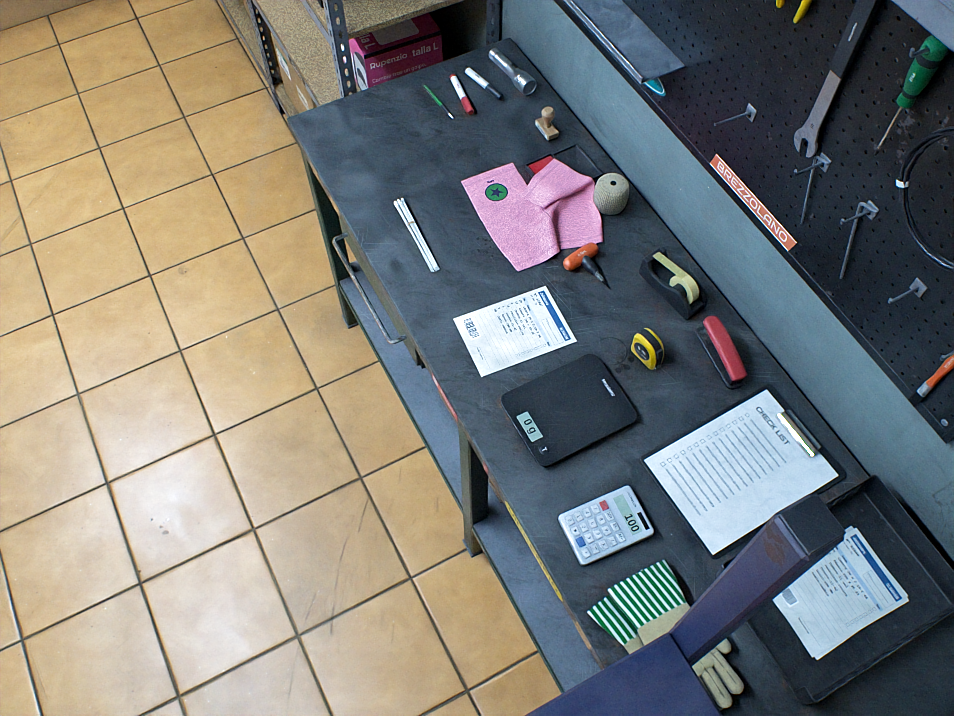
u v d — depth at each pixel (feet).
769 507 4.971
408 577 7.673
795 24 4.060
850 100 3.949
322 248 9.565
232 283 9.319
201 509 7.992
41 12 11.571
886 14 3.552
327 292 9.258
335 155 6.401
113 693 7.145
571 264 5.784
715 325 5.404
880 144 3.808
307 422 8.460
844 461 5.136
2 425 8.433
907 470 4.799
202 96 10.813
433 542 7.838
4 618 7.457
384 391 8.639
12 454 8.269
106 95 10.832
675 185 5.799
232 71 11.049
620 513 4.907
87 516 7.950
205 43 11.333
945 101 3.469
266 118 10.609
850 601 4.682
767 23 4.233
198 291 9.265
